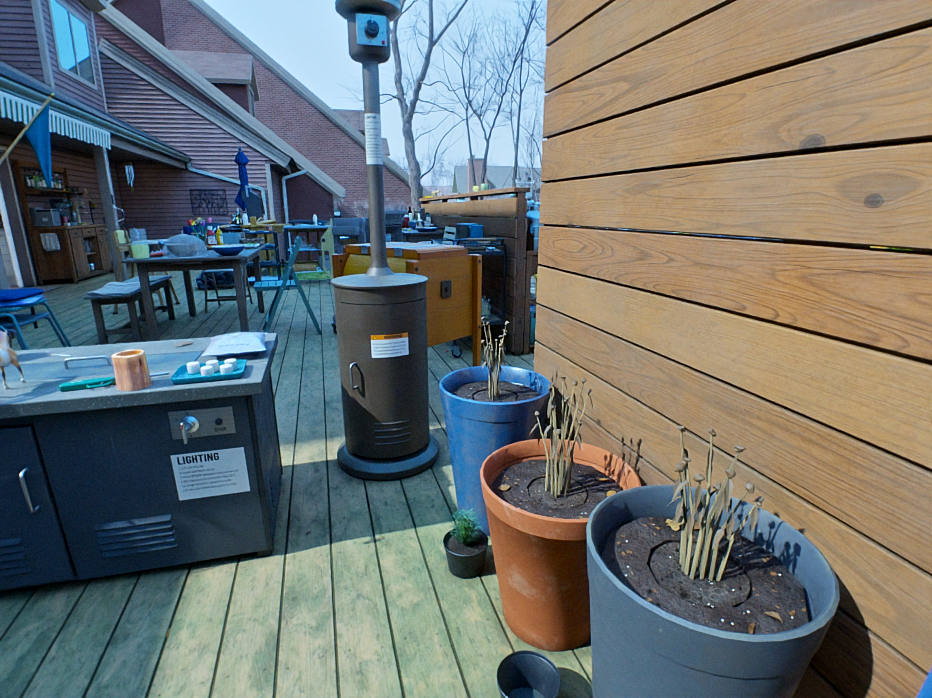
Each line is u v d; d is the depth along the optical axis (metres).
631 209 1.223
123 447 1.345
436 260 2.492
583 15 1.349
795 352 0.818
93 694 1.092
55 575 1.366
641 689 0.686
